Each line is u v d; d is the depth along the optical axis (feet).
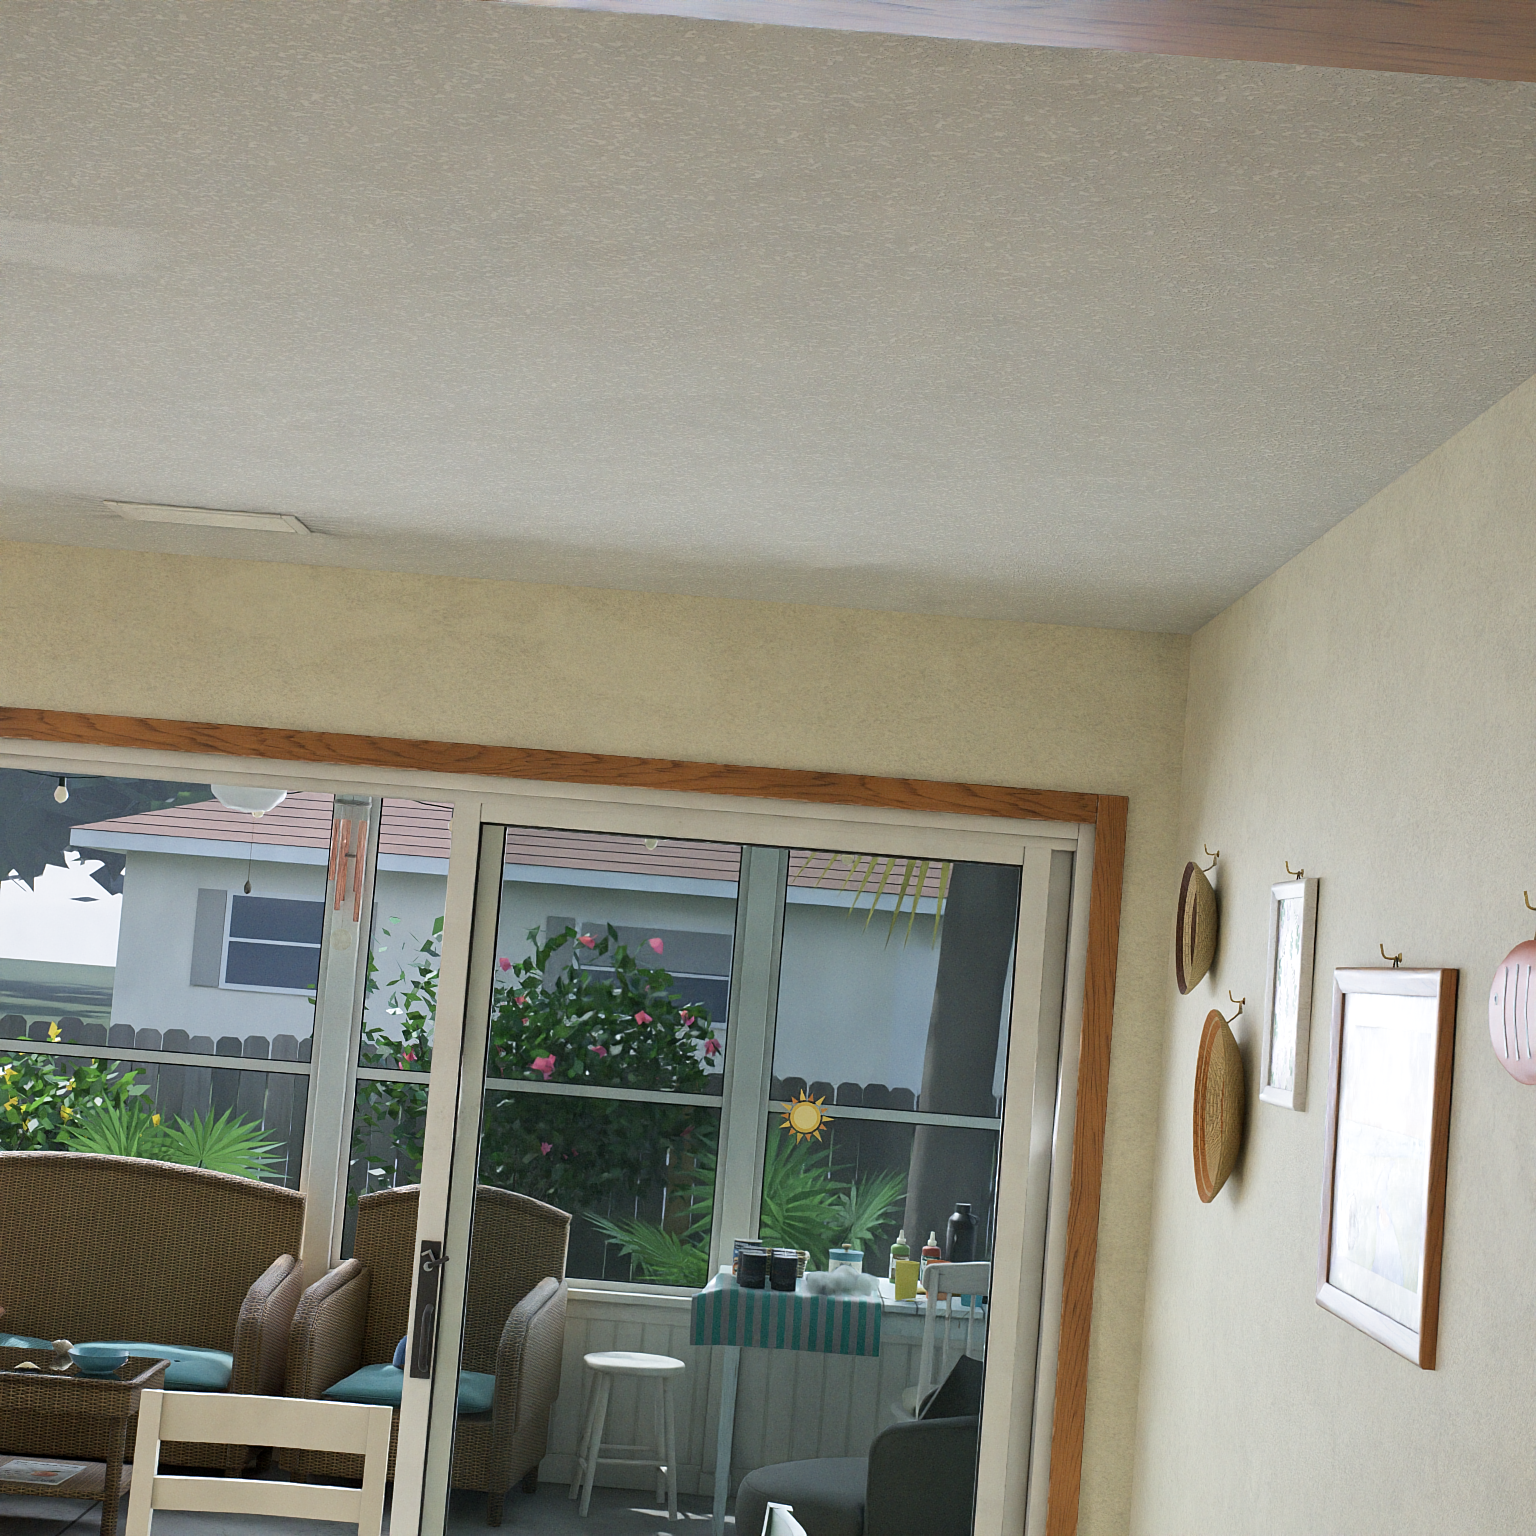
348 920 30.651
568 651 18.747
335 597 18.770
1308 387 10.985
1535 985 9.501
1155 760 18.701
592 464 14.018
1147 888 18.644
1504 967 9.945
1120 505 13.981
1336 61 3.604
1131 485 13.406
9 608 18.764
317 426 13.578
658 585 18.403
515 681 18.734
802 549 16.306
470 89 8.008
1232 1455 14.869
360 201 9.332
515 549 17.260
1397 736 12.274
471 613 18.764
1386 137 7.779
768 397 12.012
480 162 8.748
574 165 8.697
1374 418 11.462
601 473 14.261
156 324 11.536
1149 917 18.632
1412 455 12.156
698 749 18.704
